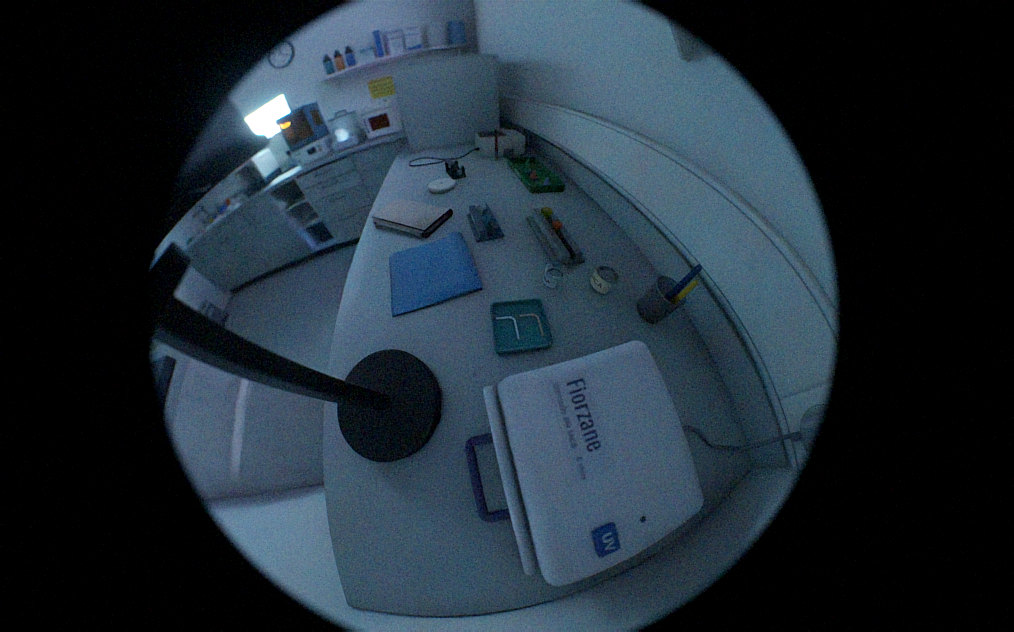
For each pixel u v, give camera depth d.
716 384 0.205
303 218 1.466
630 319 0.269
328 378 0.121
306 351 1.191
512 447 0.119
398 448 0.175
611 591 0.088
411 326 0.272
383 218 0.392
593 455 0.107
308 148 0.963
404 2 0.462
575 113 0.341
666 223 0.243
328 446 0.185
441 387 0.229
